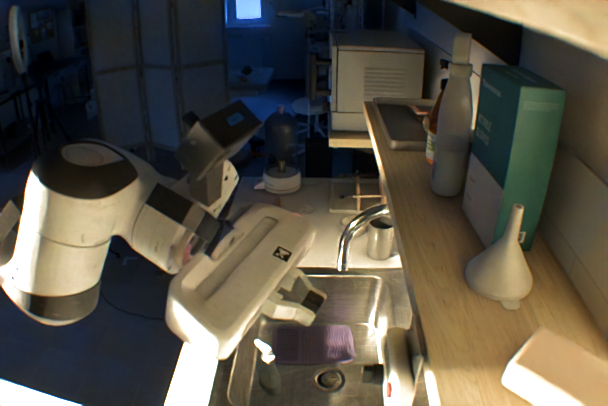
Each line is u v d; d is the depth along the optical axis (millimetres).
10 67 4226
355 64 1143
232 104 385
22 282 363
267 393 1065
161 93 3772
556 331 389
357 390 1069
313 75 1177
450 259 510
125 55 3674
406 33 1559
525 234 504
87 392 1806
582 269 434
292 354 1181
